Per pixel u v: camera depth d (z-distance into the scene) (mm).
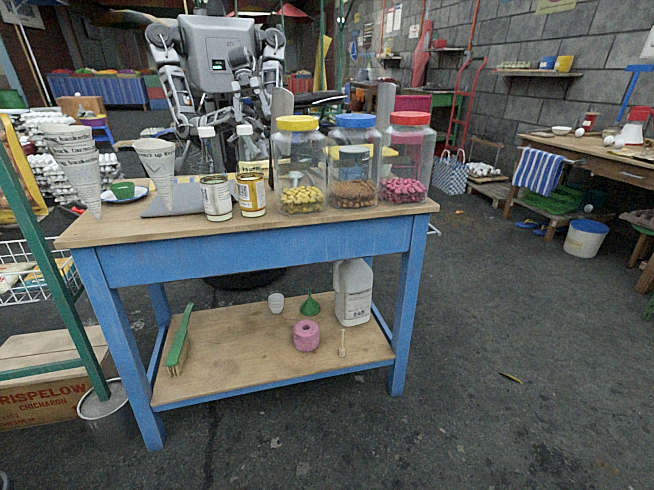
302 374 1075
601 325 1569
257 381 1048
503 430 1123
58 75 7890
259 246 838
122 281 798
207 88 1415
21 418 1124
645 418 1170
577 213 2261
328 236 871
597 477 1005
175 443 1087
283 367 1095
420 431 1117
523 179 2292
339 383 1281
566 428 1133
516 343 1465
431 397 1229
